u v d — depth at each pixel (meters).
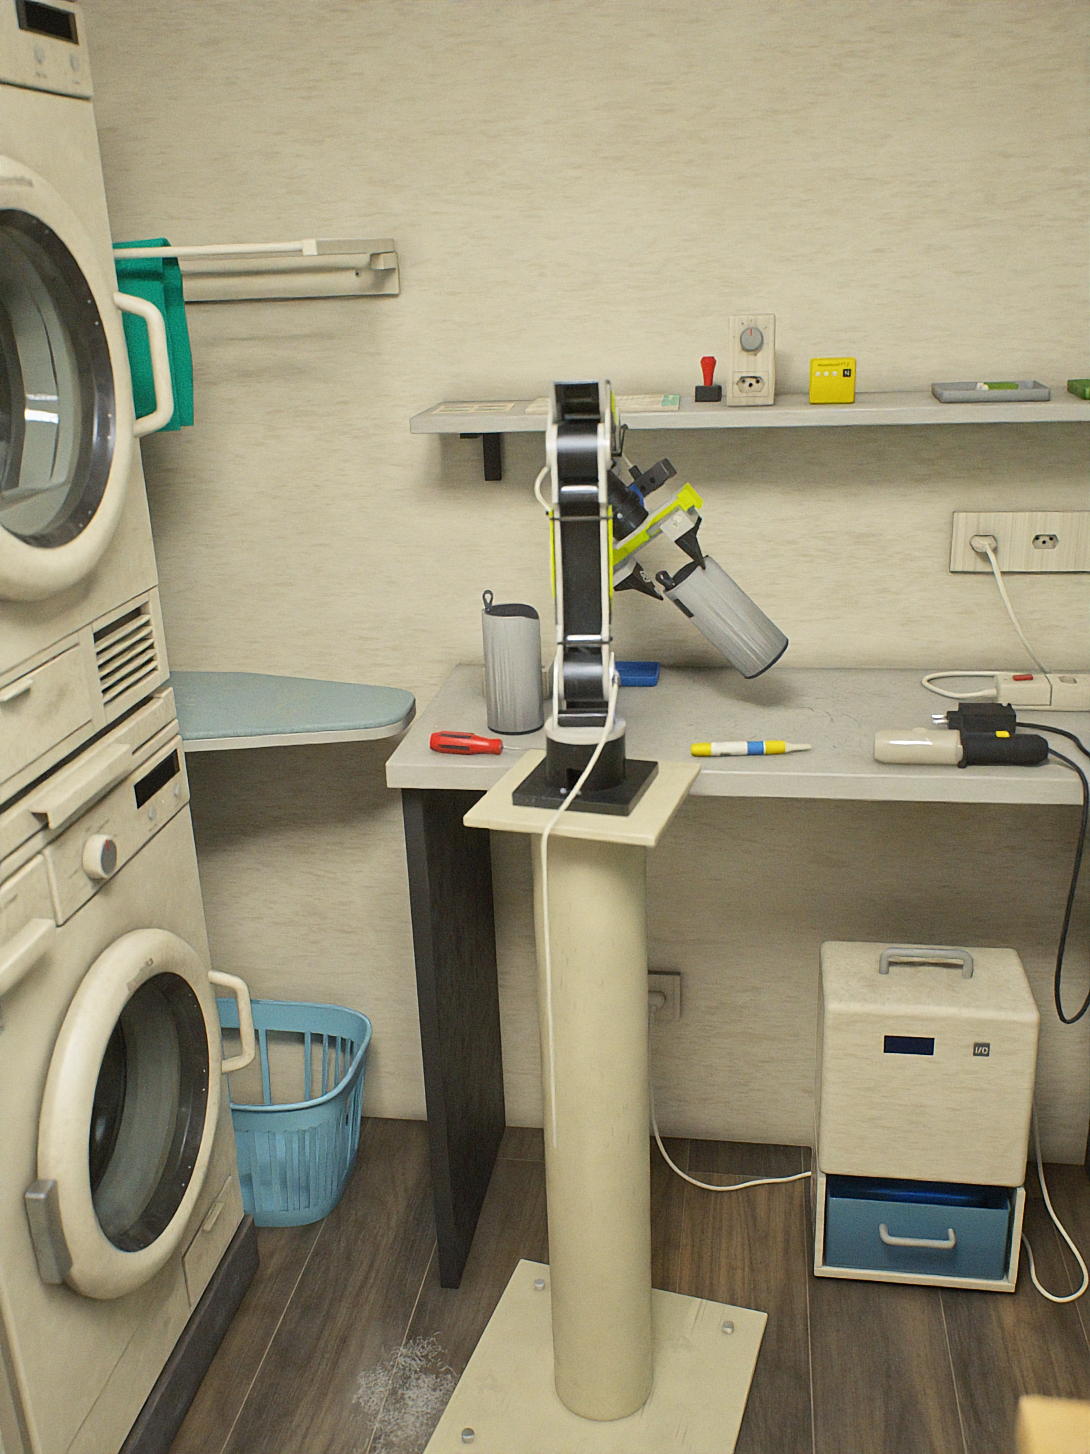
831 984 1.979
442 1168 2.038
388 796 2.307
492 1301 2.088
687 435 2.018
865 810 2.176
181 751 1.851
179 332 1.803
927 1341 1.979
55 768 1.593
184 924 1.881
